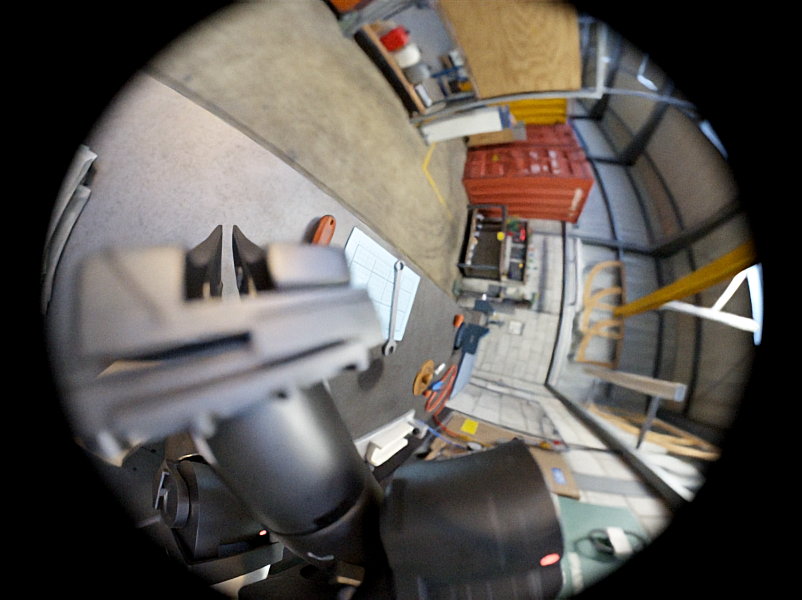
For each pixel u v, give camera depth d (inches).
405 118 57.18
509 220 124.59
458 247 135.63
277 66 15.58
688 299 42.26
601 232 102.17
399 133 57.09
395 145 57.29
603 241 95.92
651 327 66.10
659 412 38.59
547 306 114.10
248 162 4.82
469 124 55.97
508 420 41.00
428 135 67.50
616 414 57.12
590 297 101.38
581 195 85.37
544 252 123.63
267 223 6.44
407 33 20.15
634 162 73.48
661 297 24.39
